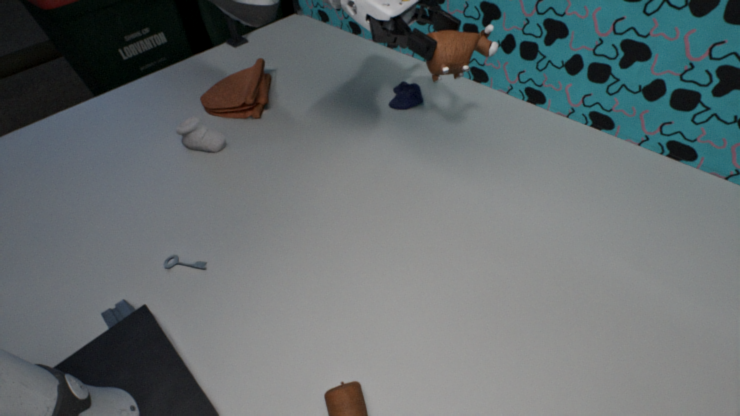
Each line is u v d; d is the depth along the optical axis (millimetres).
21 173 964
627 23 777
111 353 585
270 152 962
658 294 647
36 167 976
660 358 578
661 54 767
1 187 932
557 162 878
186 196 873
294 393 575
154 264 750
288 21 1502
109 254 773
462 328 627
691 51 730
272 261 738
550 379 567
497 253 721
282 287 699
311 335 634
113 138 1042
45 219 850
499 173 864
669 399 540
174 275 730
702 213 756
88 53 1721
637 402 540
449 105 1055
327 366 599
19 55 2348
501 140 942
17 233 827
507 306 648
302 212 820
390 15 524
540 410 540
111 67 1821
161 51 1960
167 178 919
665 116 825
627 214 765
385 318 647
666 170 841
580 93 927
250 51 1346
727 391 543
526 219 772
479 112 1025
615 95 873
